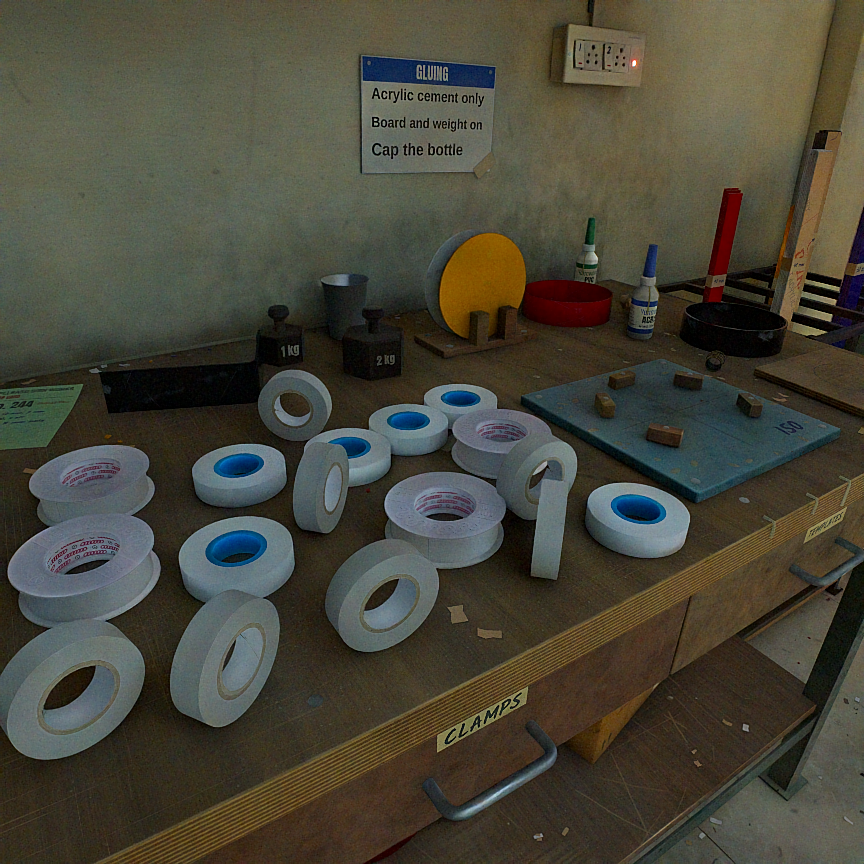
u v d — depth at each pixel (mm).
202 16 774
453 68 972
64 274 807
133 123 781
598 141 1184
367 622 407
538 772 489
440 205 1060
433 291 897
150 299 876
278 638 393
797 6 1328
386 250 1040
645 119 1224
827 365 864
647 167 1277
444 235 1087
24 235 766
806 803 1140
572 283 1141
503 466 523
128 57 751
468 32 966
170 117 801
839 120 1446
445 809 459
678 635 619
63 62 718
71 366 854
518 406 757
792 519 571
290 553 477
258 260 935
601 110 1159
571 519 552
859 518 778
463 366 869
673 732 1016
